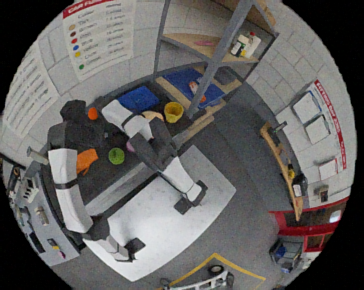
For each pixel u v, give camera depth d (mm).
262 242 1309
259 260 1101
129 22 292
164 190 549
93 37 245
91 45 278
